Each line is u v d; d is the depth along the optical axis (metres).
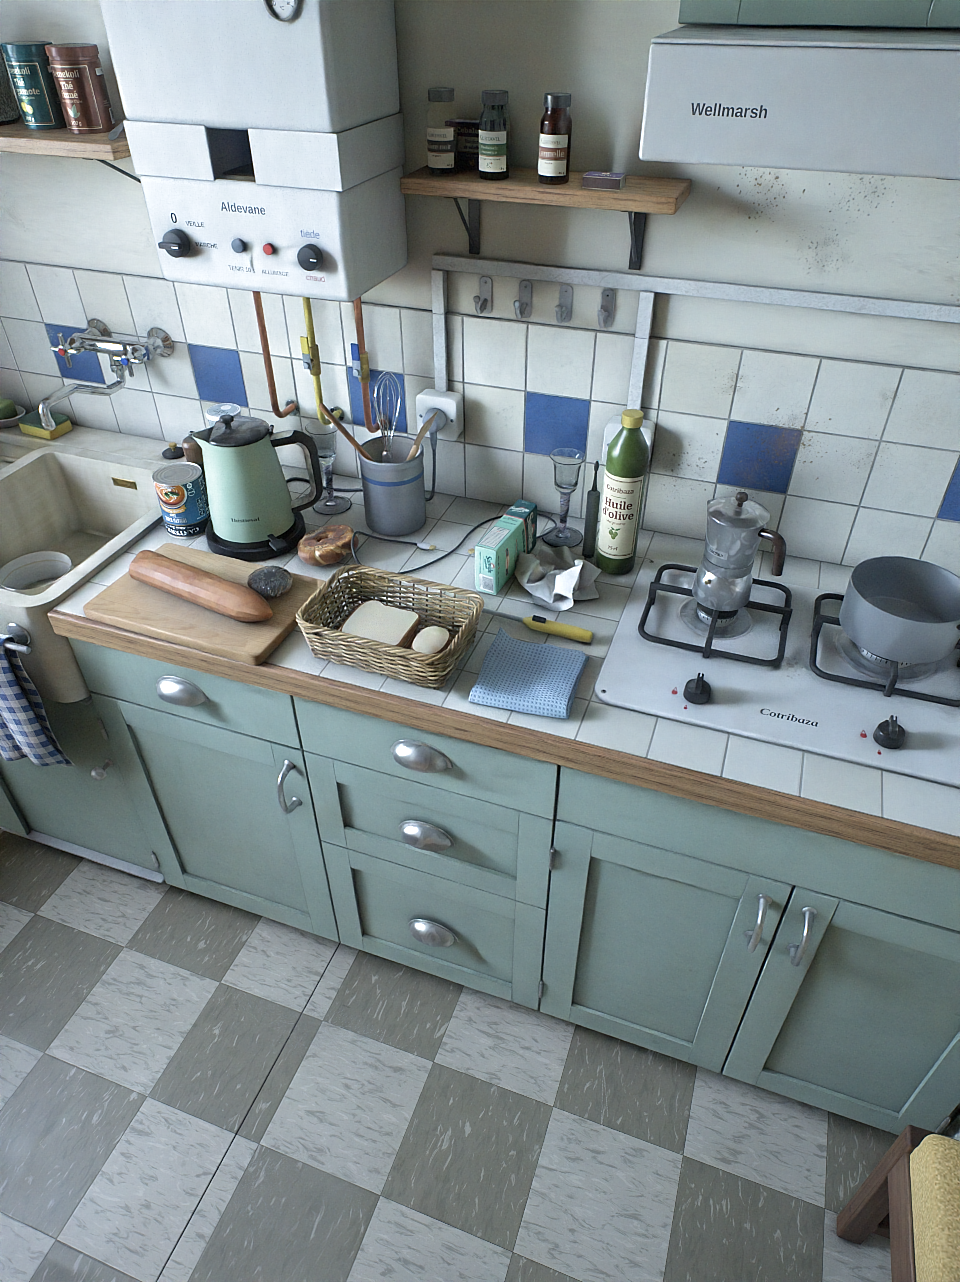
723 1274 1.422
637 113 1.200
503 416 1.550
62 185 1.585
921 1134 1.224
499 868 1.436
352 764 1.392
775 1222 1.480
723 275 1.288
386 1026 1.751
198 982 1.827
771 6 0.834
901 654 1.204
